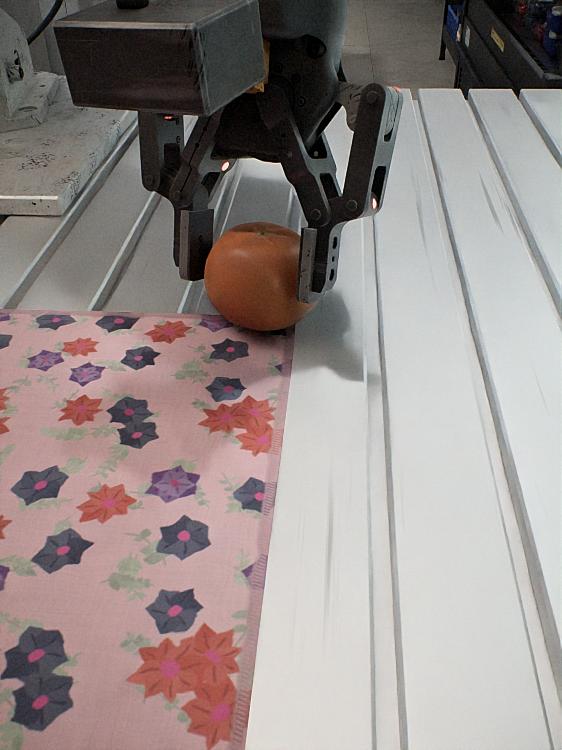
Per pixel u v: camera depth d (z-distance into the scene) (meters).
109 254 0.493
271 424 0.347
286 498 0.310
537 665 0.259
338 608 0.266
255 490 0.313
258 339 0.406
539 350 0.394
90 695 0.240
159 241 0.507
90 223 0.532
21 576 0.279
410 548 0.287
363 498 0.309
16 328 0.419
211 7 0.273
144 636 0.257
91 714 0.234
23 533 0.296
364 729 0.230
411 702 0.237
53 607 0.267
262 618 0.263
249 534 0.293
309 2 0.324
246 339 0.406
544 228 0.513
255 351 0.396
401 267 0.471
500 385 0.370
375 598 0.283
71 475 0.322
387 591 0.286
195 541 0.291
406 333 0.409
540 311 0.425
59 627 0.260
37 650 0.253
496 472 0.337
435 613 0.263
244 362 0.388
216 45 0.268
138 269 0.475
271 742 0.227
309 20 0.327
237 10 0.275
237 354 0.394
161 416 0.354
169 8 0.280
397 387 0.370
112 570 0.280
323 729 0.230
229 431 0.344
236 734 0.228
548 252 0.484
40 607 0.267
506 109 0.729
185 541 0.291
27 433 0.345
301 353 0.395
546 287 0.471
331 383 0.374
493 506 0.304
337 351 0.396
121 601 0.269
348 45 4.118
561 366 0.382
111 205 0.558
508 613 0.263
